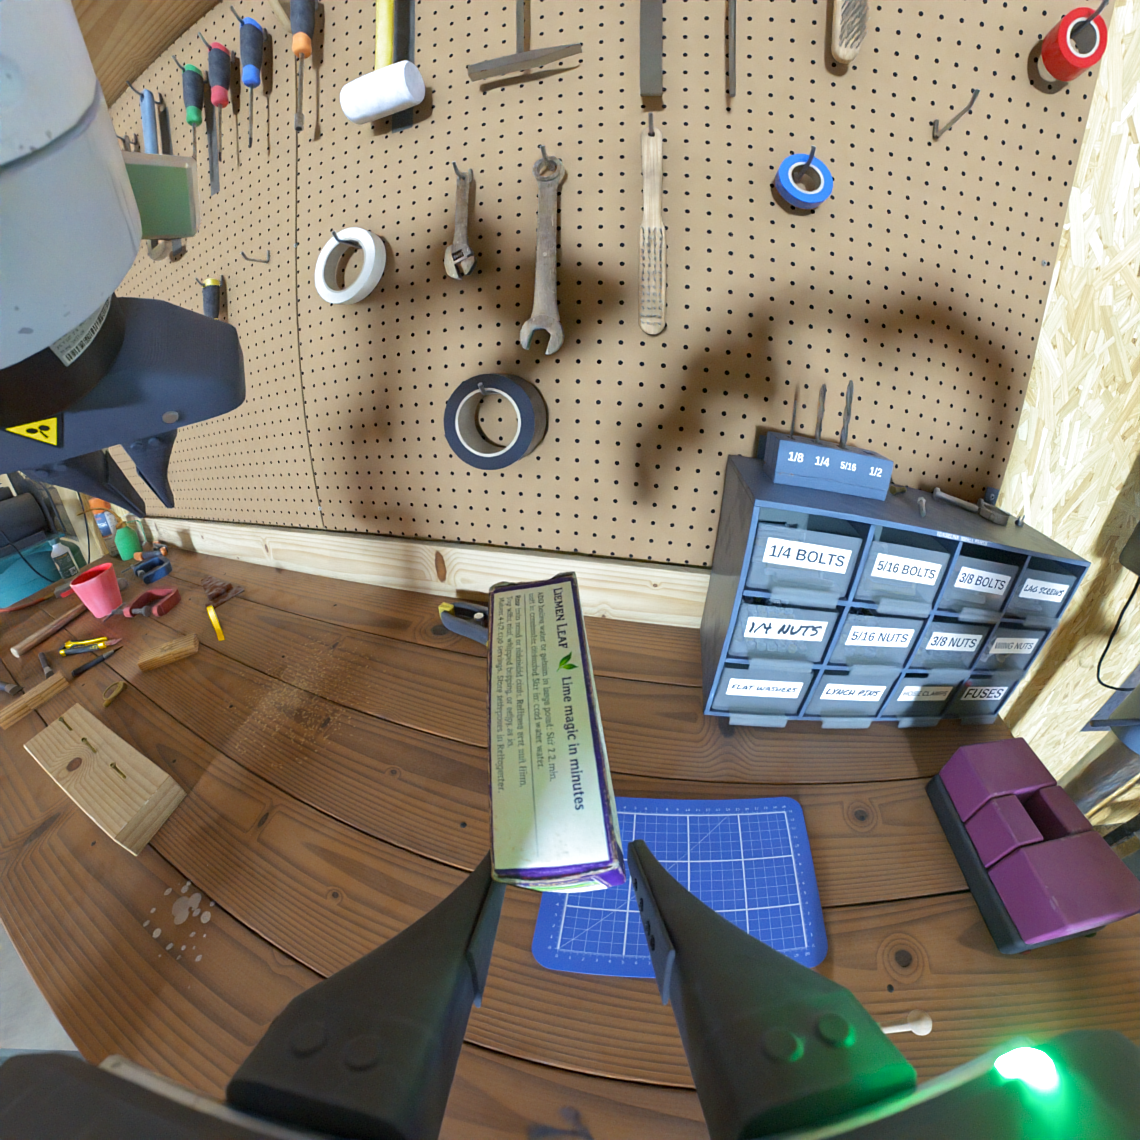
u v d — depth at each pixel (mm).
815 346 391
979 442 371
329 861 270
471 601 661
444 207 387
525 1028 169
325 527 672
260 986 158
